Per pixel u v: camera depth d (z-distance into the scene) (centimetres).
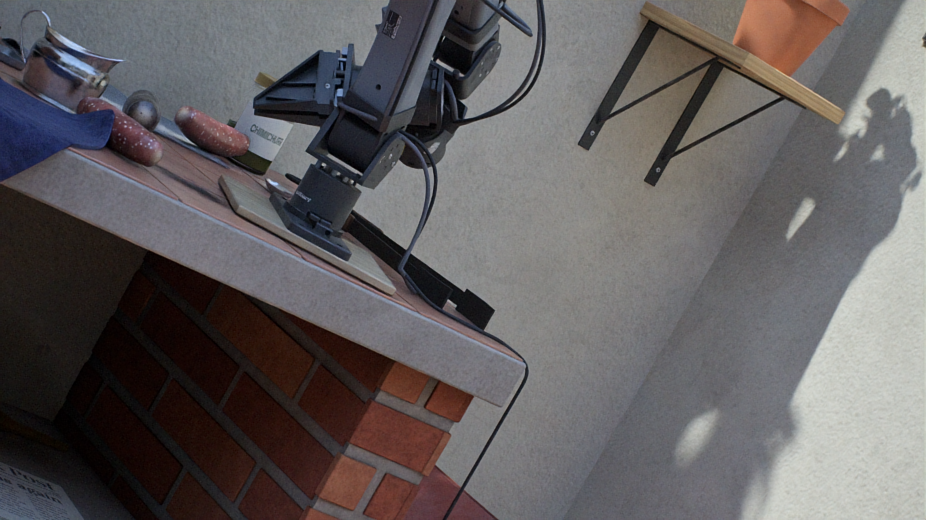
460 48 280.5
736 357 355.9
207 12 311.5
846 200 350.8
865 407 334.1
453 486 334.1
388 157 270.2
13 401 318.4
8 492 275.0
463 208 341.5
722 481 349.0
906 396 329.4
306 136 325.1
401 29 264.7
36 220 310.6
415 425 275.9
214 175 282.6
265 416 286.3
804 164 359.8
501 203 344.3
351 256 270.2
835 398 338.8
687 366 362.8
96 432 312.5
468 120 279.6
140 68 309.9
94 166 241.5
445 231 341.4
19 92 254.9
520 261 349.5
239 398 291.6
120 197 244.1
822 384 341.5
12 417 312.2
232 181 276.1
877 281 340.8
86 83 263.1
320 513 274.1
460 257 344.2
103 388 315.8
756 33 332.1
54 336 317.8
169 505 294.4
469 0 272.8
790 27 330.5
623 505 362.3
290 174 315.1
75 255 315.0
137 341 313.5
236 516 283.8
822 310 346.6
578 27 339.8
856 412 335.0
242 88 317.9
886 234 342.7
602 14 340.9
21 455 297.5
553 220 349.7
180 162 276.8
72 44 268.8
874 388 334.1
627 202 354.9
